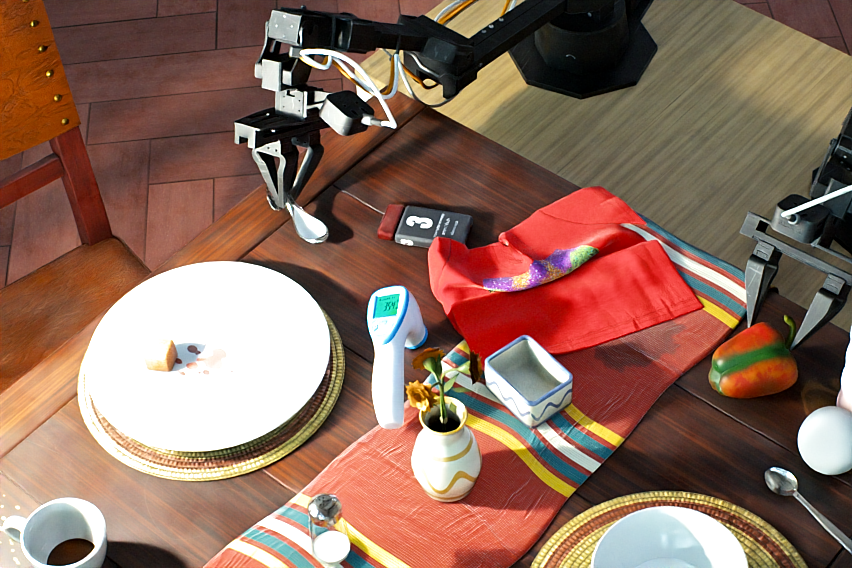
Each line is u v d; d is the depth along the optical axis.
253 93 3.344
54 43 2.228
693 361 1.862
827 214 1.701
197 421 1.821
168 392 1.855
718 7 2.547
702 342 1.880
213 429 1.806
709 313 1.908
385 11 3.498
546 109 2.408
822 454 1.723
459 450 1.701
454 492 1.727
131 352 1.890
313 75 3.371
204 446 1.784
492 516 1.738
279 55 1.963
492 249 1.989
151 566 1.715
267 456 1.799
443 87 2.212
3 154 2.269
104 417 1.844
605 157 2.337
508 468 1.778
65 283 2.382
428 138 2.126
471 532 1.726
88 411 1.850
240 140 1.945
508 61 2.483
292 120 1.959
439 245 1.958
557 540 1.710
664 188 2.291
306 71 1.951
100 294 2.364
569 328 1.900
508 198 2.048
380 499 1.759
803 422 1.743
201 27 3.493
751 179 2.295
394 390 1.791
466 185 2.066
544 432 1.807
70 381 1.886
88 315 2.344
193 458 1.801
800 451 1.743
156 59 3.430
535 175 2.073
